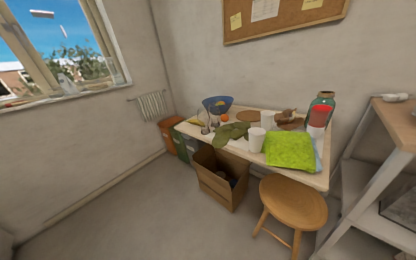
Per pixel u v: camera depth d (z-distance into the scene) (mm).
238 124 767
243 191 1103
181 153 1547
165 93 1638
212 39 982
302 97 755
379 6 476
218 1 839
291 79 754
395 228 436
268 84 850
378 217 468
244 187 1096
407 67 491
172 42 1286
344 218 482
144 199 1217
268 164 458
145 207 1145
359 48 546
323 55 626
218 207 1063
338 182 820
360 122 620
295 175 418
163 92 1613
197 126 826
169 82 1629
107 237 972
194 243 872
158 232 958
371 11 491
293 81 751
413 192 396
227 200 967
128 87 1304
